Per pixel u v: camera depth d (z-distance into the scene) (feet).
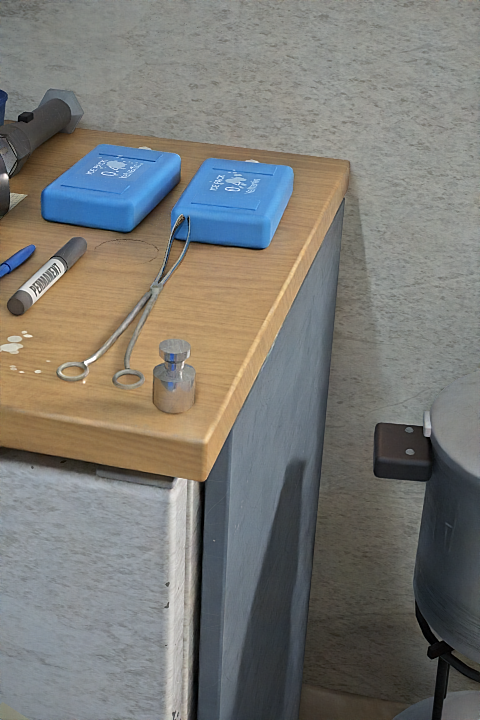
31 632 3.128
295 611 4.799
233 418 2.944
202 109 4.471
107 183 3.743
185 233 3.626
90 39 4.451
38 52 4.522
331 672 5.554
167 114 4.513
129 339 3.092
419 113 4.284
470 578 3.722
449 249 4.489
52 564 3.004
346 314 4.711
